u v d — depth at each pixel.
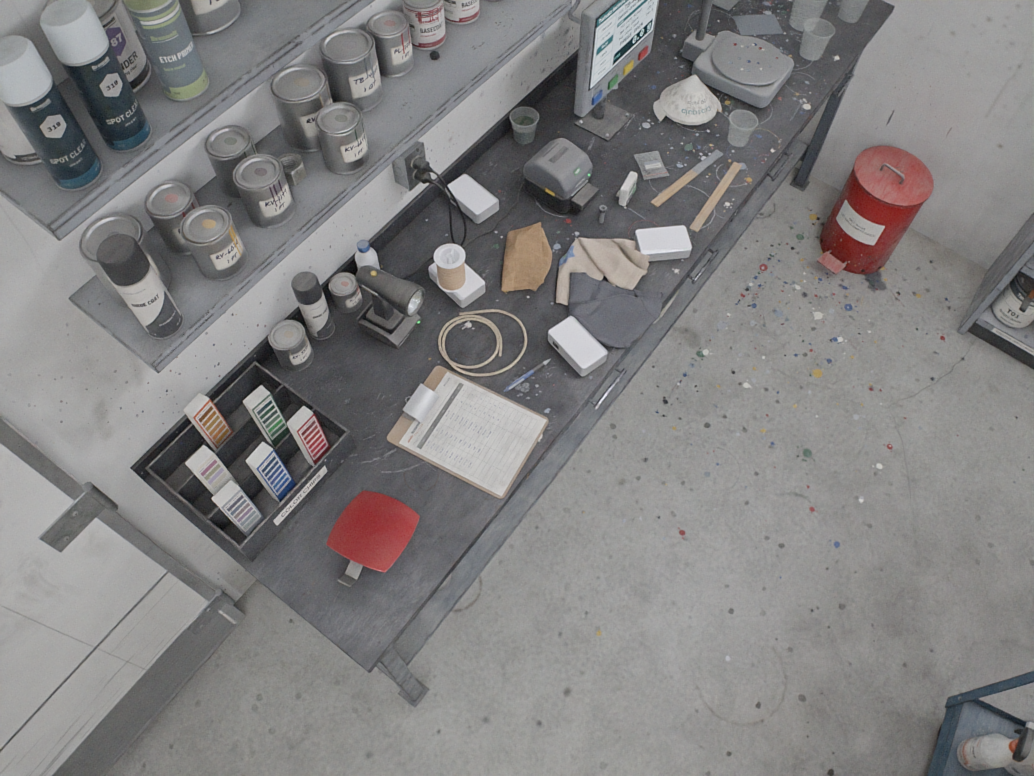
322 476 1.736
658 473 2.761
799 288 3.158
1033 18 2.412
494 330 1.961
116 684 2.031
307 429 1.633
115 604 1.835
